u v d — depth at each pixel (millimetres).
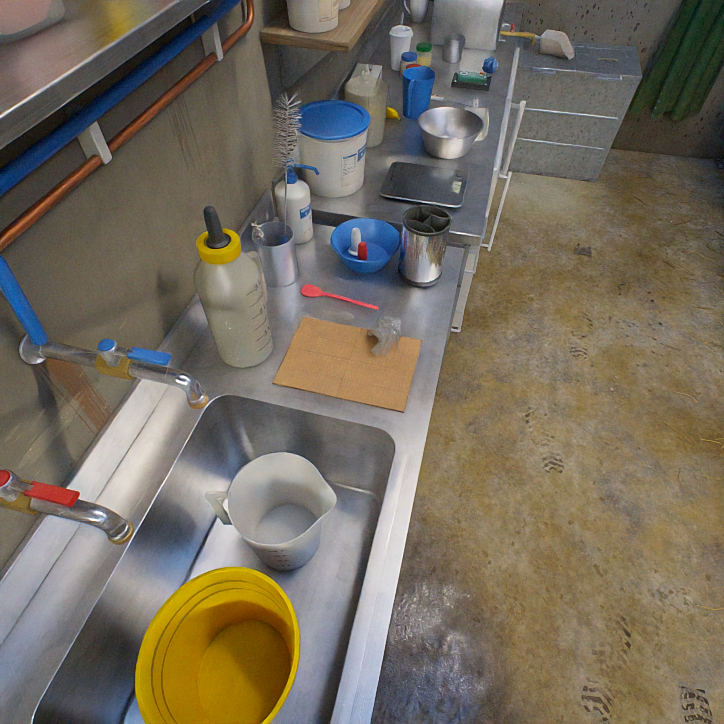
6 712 713
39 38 484
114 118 776
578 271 2654
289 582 1098
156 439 984
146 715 756
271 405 1046
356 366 1100
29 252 674
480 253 2743
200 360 1112
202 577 876
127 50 503
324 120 1394
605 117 2897
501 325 2399
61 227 717
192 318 1102
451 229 1395
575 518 1799
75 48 472
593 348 2312
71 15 524
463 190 1487
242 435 1176
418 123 1605
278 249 1173
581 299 2518
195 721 882
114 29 504
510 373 2214
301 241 1368
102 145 721
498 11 2089
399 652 1527
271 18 1219
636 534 1767
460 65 2103
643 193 3119
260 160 1313
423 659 1517
